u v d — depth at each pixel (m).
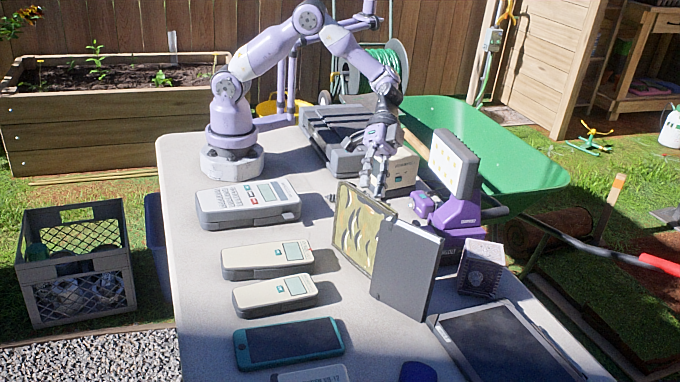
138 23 3.014
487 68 3.711
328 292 0.863
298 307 0.815
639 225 2.613
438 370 0.737
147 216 1.814
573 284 2.067
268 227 1.015
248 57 1.045
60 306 1.697
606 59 3.805
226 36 3.227
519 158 1.936
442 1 3.613
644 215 2.709
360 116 1.379
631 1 3.624
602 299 1.953
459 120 2.266
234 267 0.851
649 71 4.514
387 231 0.785
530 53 3.642
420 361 0.749
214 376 0.694
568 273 2.127
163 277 1.749
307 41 1.194
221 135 1.127
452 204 0.932
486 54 3.775
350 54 1.026
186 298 0.821
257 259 0.874
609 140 3.610
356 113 1.396
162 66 3.012
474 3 3.708
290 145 1.352
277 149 1.324
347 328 0.794
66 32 2.904
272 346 0.734
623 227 2.581
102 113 2.488
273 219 1.014
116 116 2.519
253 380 0.694
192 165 1.211
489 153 2.074
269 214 1.004
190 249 0.932
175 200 1.071
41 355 1.595
